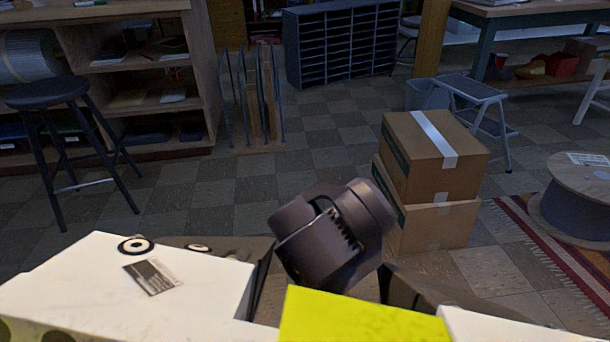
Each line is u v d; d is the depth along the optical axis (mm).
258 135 2166
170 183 1869
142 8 1486
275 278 1316
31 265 1432
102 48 1945
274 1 4186
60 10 1452
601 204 1270
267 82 1899
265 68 1884
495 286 1239
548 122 2219
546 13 1838
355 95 2741
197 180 1879
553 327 87
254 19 3889
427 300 89
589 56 2275
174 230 1563
